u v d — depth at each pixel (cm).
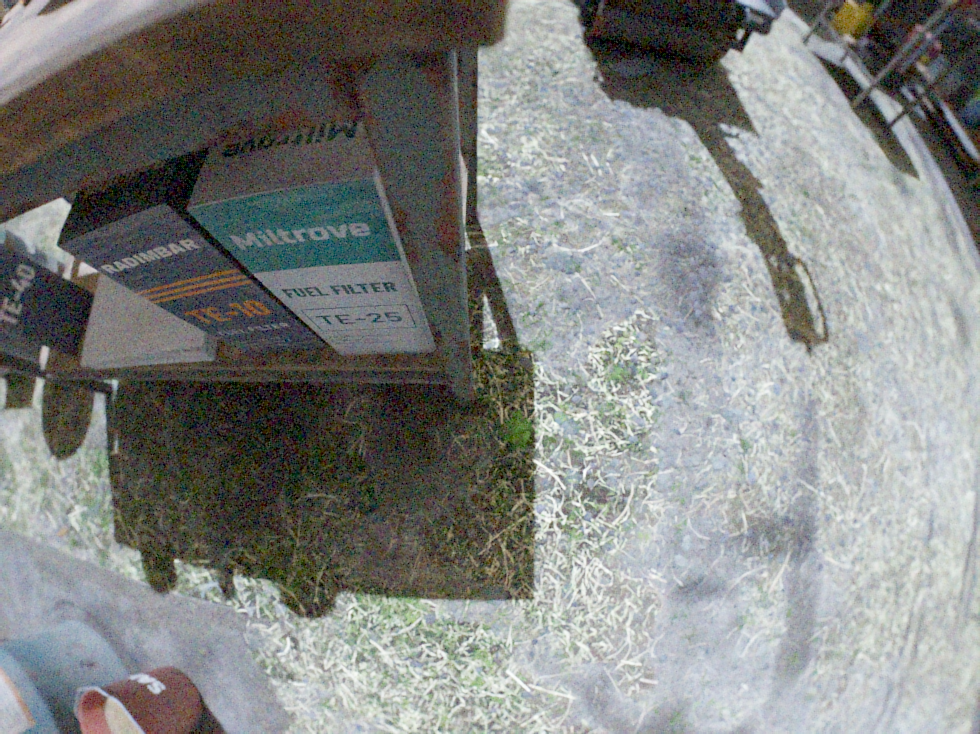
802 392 92.7
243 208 23.3
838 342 97.1
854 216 111.7
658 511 84.6
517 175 104.2
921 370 97.4
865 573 80.3
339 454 85.2
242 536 79.5
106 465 80.5
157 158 12.8
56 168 10.7
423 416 87.9
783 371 93.9
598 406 89.7
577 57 121.3
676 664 75.7
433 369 62.1
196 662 69.9
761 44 141.1
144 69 6.7
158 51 6.3
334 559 79.7
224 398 86.6
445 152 15.0
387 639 76.0
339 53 8.2
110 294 57.5
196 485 81.5
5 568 67.1
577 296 95.9
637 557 82.0
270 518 81.0
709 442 88.6
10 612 63.4
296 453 84.8
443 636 76.8
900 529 83.4
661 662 75.6
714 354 94.0
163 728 49.2
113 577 72.8
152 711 49.8
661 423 89.3
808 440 89.1
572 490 85.2
